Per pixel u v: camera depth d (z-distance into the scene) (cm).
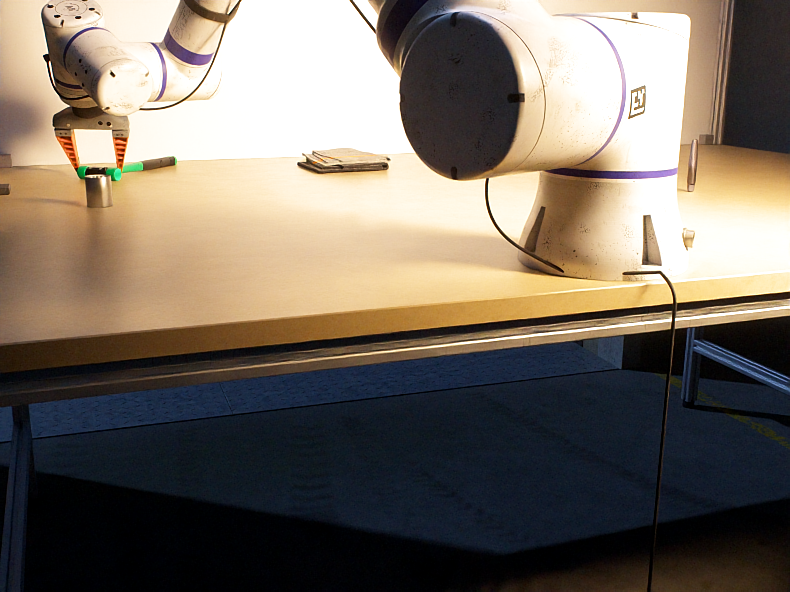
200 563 186.5
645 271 98.6
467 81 83.6
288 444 243.1
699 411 268.2
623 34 94.2
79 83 148.4
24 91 190.3
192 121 203.8
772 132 299.3
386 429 253.2
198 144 205.5
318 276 100.5
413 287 96.1
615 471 229.2
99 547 192.2
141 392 278.4
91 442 243.3
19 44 187.8
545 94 82.2
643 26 94.5
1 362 76.9
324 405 270.1
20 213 137.6
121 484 219.9
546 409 268.7
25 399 79.4
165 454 236.4
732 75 288.8
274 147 211.7
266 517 205.2
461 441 246.1
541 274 102.2
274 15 204.3
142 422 256.0
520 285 97.3
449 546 193.7
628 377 295.9
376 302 90.2
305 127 213.1
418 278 99.9
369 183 172.0
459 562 187.7
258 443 243.5
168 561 187.2
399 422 258.1
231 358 85.1
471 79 83.3
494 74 81.3
